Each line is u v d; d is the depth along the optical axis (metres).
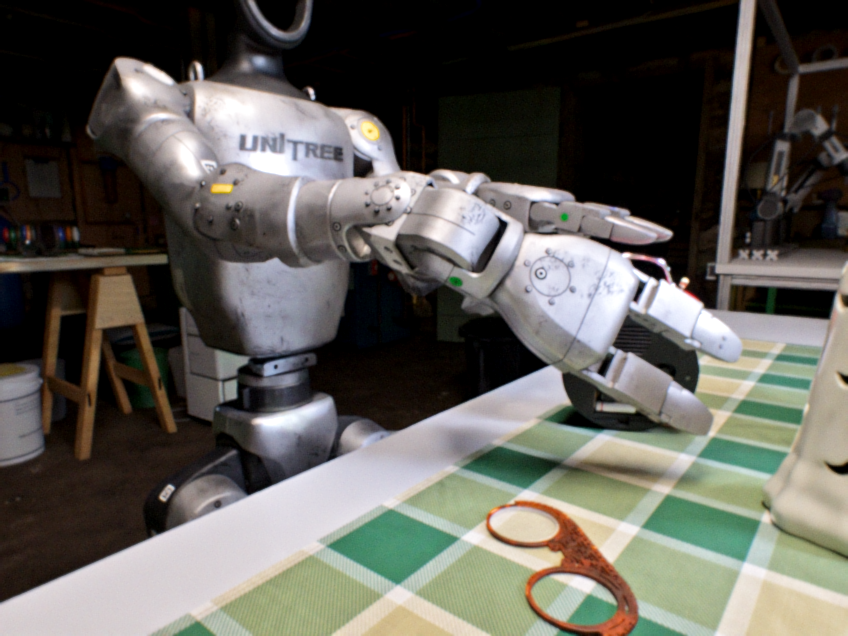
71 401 3.140
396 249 0.371
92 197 4.663
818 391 0.313
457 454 0.434
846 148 1.944
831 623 0.249
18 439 2.324
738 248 2.972
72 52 3.447
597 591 0.271
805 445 0.319
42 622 0.252
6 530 1.817
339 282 0.677
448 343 4.627
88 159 4.491
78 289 2.751
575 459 0.422
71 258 2.233
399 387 3.390
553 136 4.054
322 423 0.689
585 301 0.357
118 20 3.046
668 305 0.374
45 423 2.645
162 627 0.248
